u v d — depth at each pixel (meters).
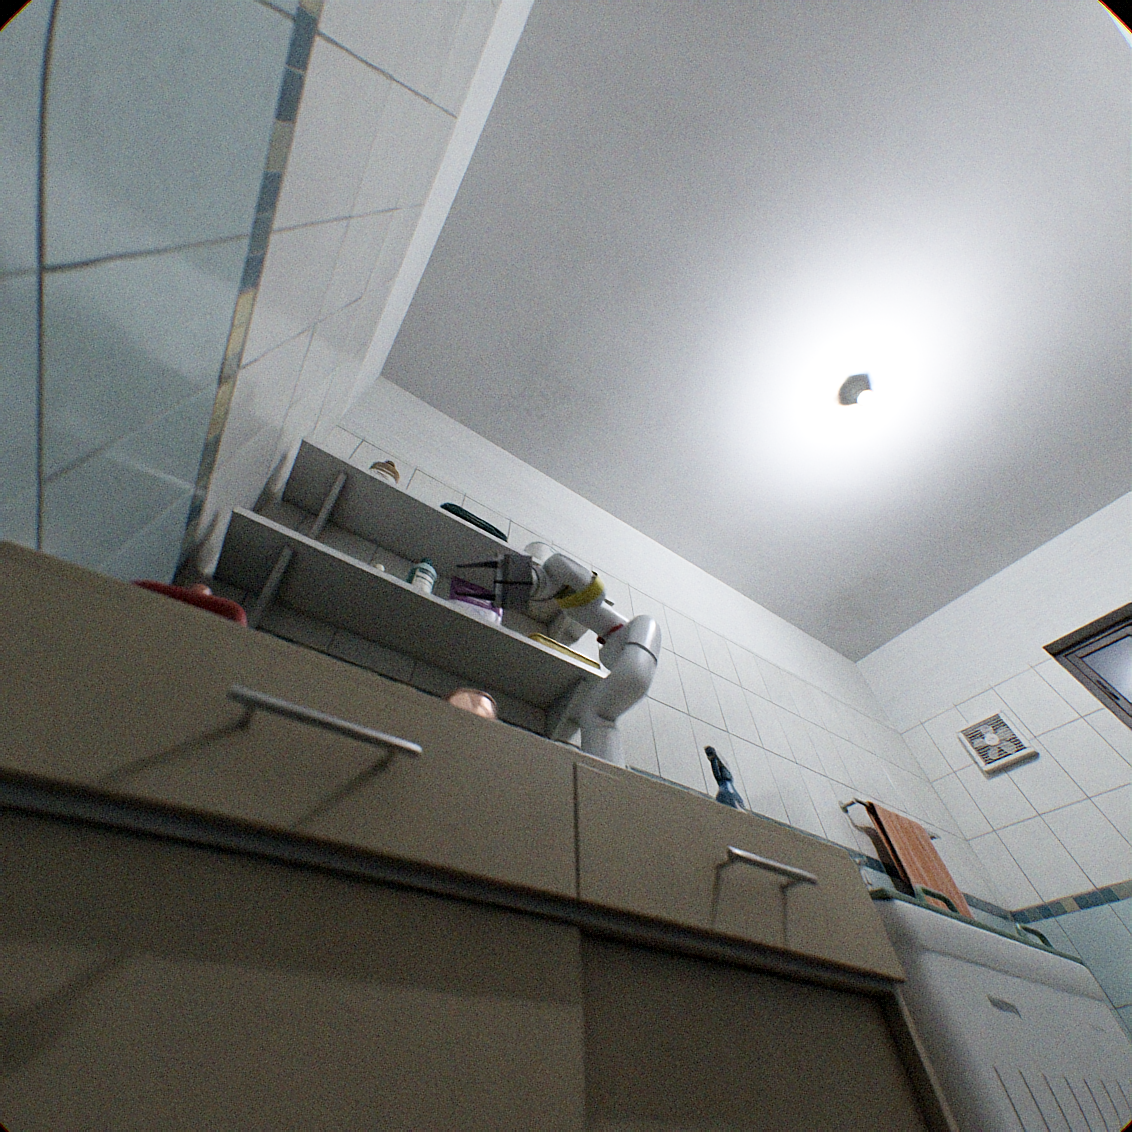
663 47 1.556
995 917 2.137
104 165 0.361
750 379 2.194
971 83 1.620
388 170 0.934
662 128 1.670
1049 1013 0.913
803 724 2.295
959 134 1.696
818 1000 0.662
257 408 0.888
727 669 2.215
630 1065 0.477
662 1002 0.535
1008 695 2.614
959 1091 0.698
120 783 0.361
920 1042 0.683
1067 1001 0.980
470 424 2.311
